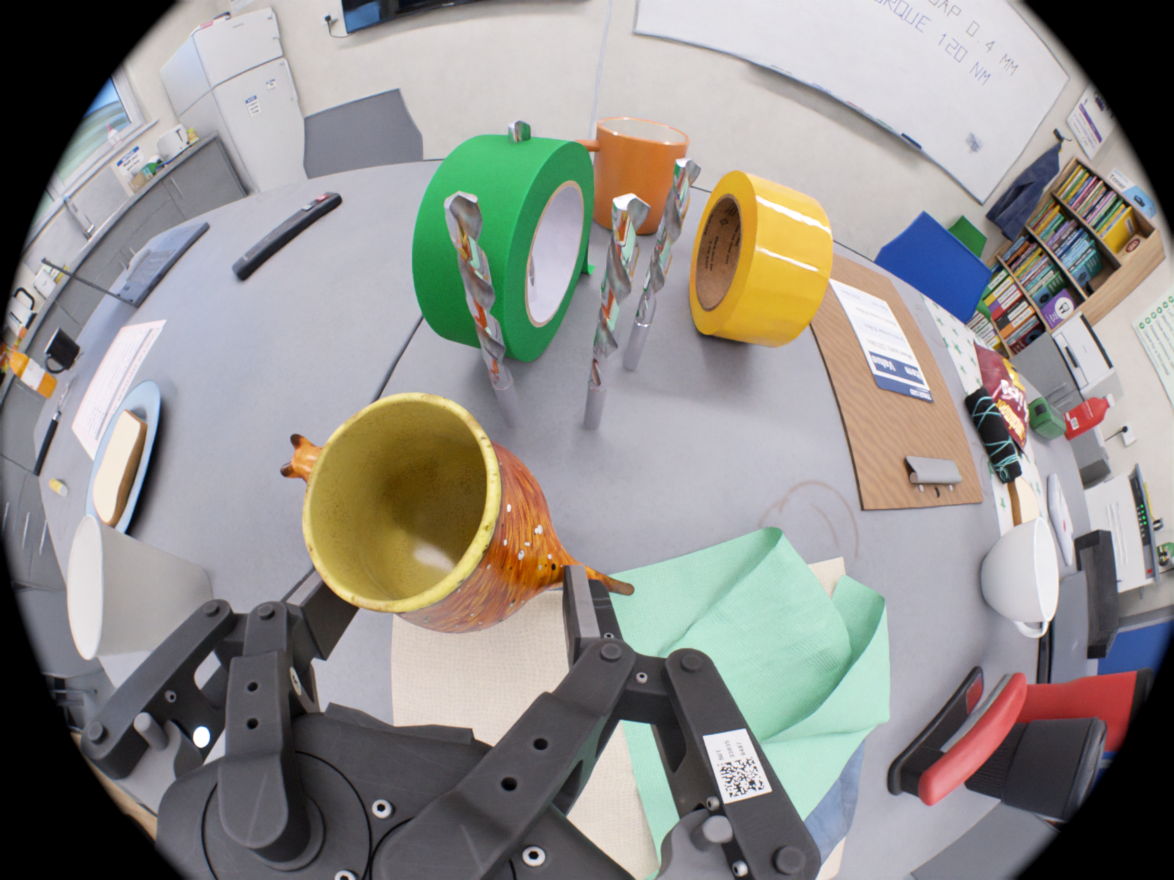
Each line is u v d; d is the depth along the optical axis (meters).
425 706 0.118
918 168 0.990
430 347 0.204
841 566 0.168
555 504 0.171
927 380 0.256
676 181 0.099
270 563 0.132
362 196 0.298
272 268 0.235
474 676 0.129
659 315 0.235
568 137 1.487
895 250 0.555
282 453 0.160
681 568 0.161
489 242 0.109
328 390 0.183
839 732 0.109
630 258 0.087
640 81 1.124
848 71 0.725
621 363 0.213
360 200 0.293
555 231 0.188
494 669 0.132
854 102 0.859
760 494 0.185
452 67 1.052
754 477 0.189
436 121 1.371
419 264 0.118
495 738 0.116
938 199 1.071
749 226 0.143
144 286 0.203
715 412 0.205
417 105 1.250
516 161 0.103
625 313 0.232
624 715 0.064
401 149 0.606
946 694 0.126
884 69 0.617
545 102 1.287
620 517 0.172
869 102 0.817
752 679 0.132
